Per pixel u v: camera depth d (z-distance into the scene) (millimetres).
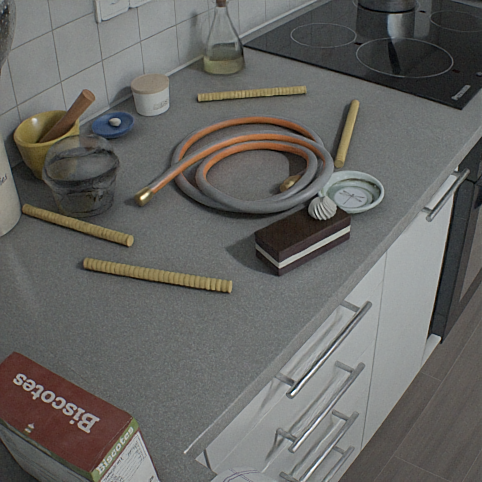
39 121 999
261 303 766
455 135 1087
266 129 1101
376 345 1154
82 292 773
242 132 1035
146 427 611
